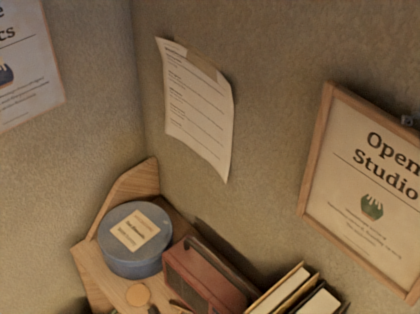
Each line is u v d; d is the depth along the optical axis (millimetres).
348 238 845
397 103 654
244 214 1132
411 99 635
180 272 1135
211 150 1097
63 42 997
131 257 1224
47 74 985
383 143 676
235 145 1014
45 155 1136
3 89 936
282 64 786
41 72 972
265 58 810
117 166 1338
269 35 776
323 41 698
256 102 888
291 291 951
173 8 940
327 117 727
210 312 1121
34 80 972
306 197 864
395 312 883
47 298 1462
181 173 1283
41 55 951
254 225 1122
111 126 1233
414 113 638
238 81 898
